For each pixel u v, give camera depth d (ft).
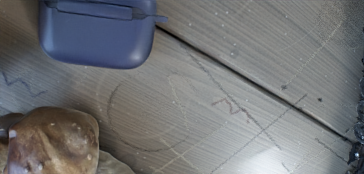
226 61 0.525
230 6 0.484
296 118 0.609
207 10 0.481
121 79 0.505
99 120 0.530
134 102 0.527
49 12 0.364
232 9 0.487
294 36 0.528
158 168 0.599
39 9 0.370
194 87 0.534
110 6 0.370
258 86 0.566
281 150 0.640
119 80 0.505
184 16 0.479
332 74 0.580
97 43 0.391
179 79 0.523
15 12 0.429
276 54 0.536
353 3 0.521
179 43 0.497
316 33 0.533
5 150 0.394
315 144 0.655
